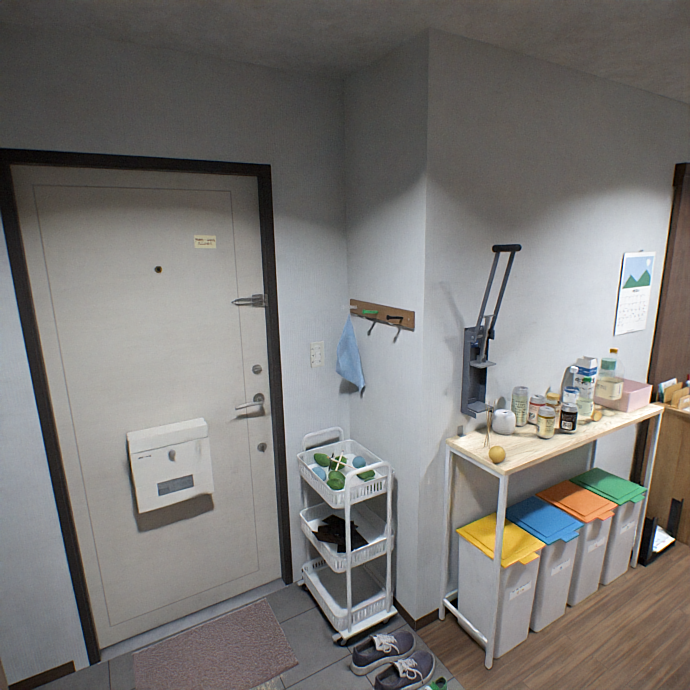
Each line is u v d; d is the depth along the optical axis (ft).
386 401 6.229
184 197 5.530
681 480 7.930
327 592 6.764
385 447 6.413
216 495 6.535
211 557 6.690
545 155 5.803
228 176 5.745
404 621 6.534
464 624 6.069
